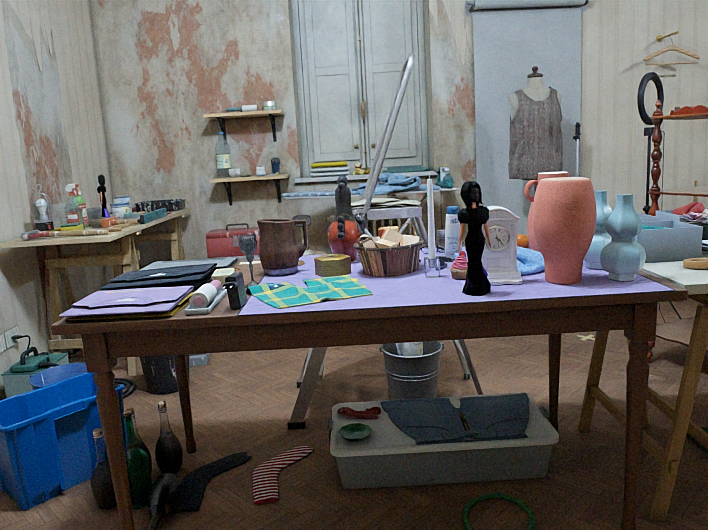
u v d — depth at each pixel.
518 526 1.701
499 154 4.218
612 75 4.137
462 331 1.485
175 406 2.692
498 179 4.253
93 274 3.891
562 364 2.935
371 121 4.447
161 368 2.796
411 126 4.456
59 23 3.566
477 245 1.455
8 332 2.870
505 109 4.153
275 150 4.225
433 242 1.685
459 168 4.259
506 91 4.127
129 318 1.436
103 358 1.482
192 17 4.043
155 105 4.157
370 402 2.252
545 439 1.887
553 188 1.467
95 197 3.985
